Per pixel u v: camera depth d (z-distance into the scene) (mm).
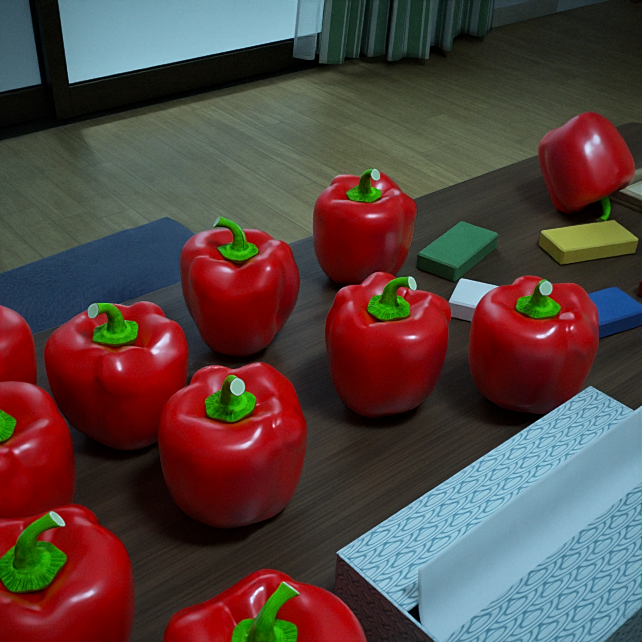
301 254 804
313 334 699
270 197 1838
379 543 450
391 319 580
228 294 620
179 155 2004
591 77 2530
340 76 2482
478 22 2704
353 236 705
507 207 894
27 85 2100
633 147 1032
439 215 875
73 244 1654
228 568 504
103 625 394
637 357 685
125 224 1724
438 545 450
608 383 657
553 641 405
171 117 2194
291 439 488
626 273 791
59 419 493
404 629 420
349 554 444
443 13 2563
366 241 705
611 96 2402
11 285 1421
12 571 398
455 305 716
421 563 440
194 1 2236
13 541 416
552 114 2278
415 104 2313
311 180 1912
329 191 727
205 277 620
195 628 370
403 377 570
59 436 483
